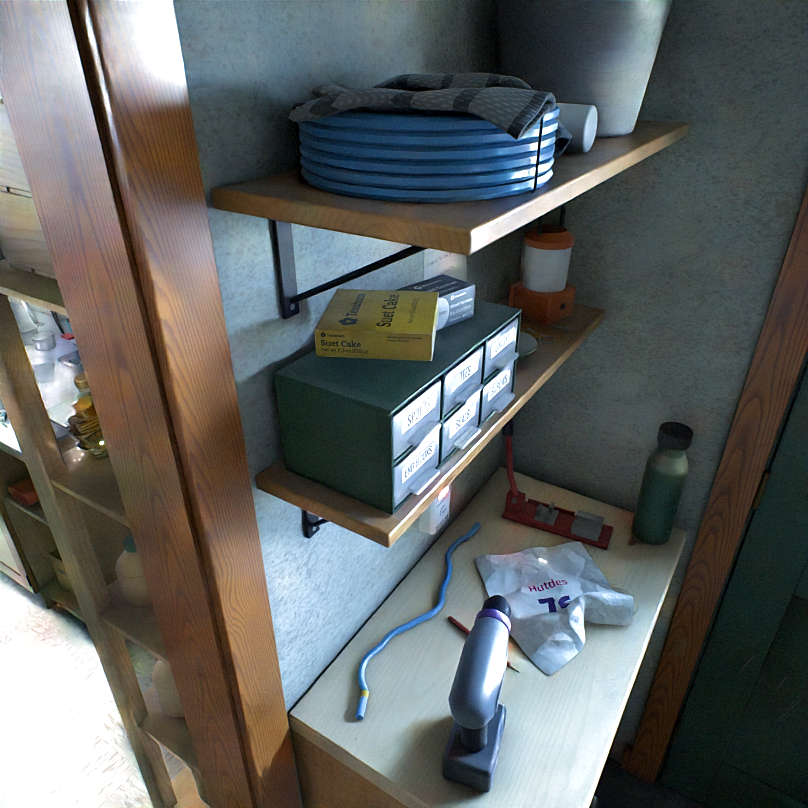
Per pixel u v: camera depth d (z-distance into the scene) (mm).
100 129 496
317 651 1032
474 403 824
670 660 1549
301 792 1111
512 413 920
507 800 885
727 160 1049
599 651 1097
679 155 1083
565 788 899
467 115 526
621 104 862
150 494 718
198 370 626
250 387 722
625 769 1812
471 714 771
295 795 1070
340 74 708
